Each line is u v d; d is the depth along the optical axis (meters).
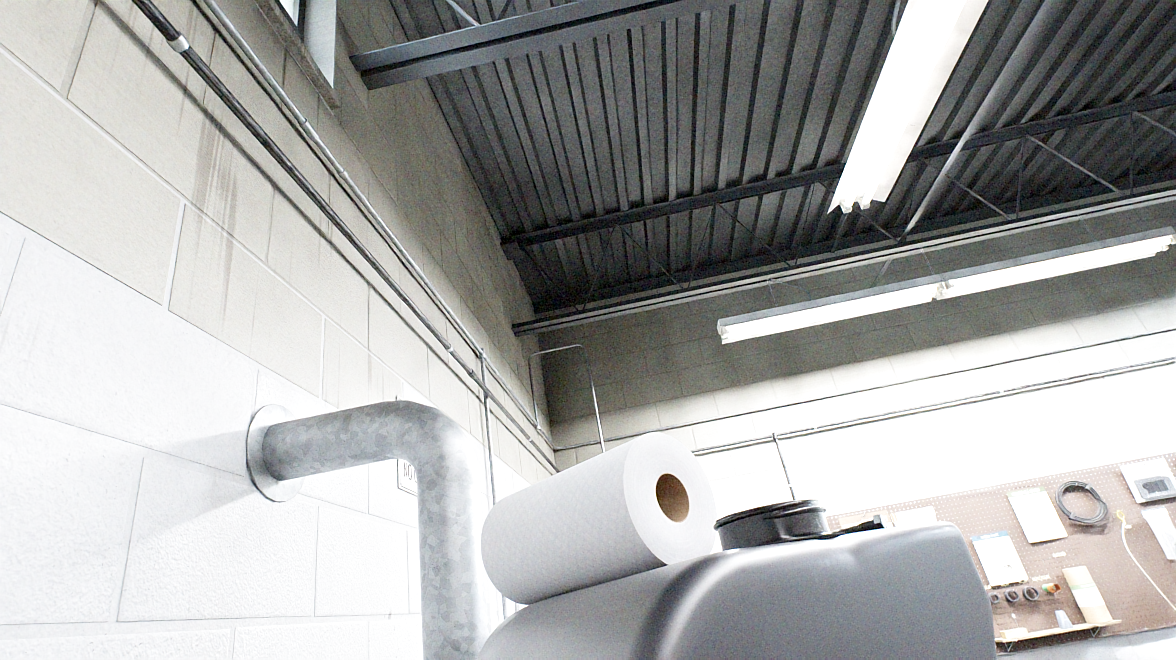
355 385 1.366
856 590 0.386
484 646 0.570
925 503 3.619
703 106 3.021
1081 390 3.794
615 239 4.026
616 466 0.524
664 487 0.569
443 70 1.840
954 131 3.577
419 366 1.811
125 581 0.689
